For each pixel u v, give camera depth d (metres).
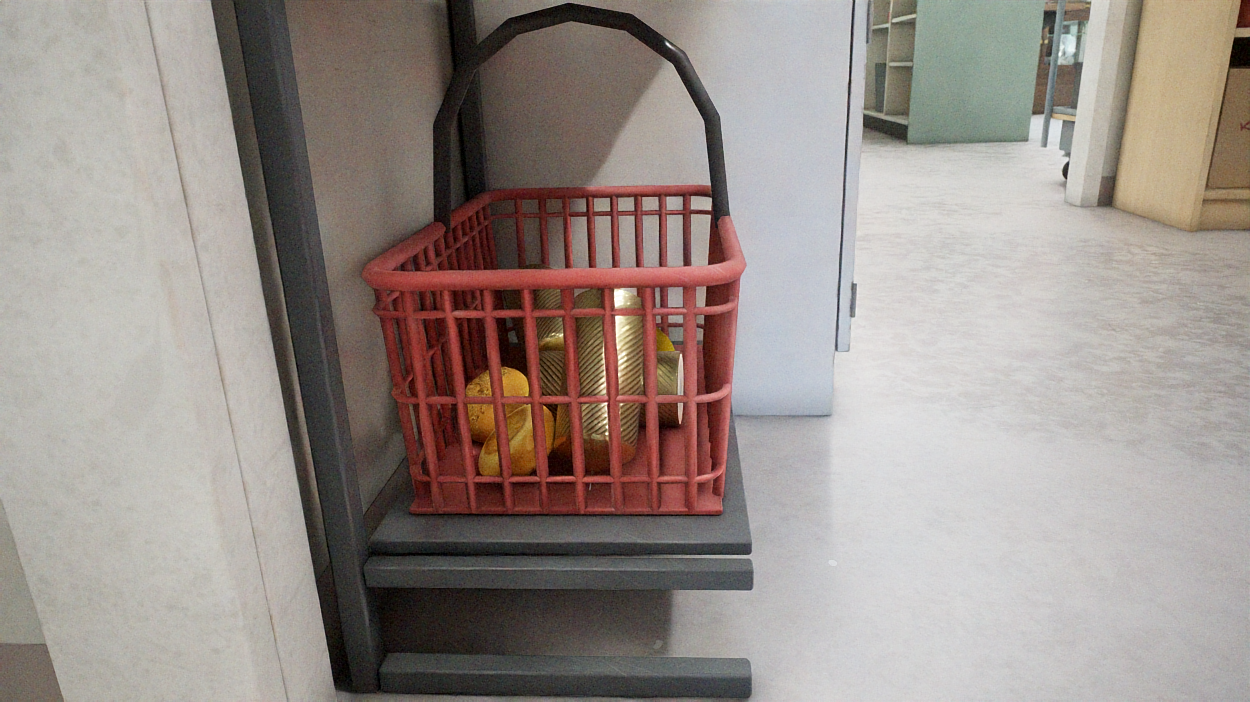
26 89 0.378
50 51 0.371
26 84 0.377
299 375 0.526
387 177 0.739
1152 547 0.754
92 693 0.491
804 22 0.908
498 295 0.922
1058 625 0.655
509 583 0.570
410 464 0.625
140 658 0.481
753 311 1.018
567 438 0.622
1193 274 1.668
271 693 0.501
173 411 0.427
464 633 0.668
